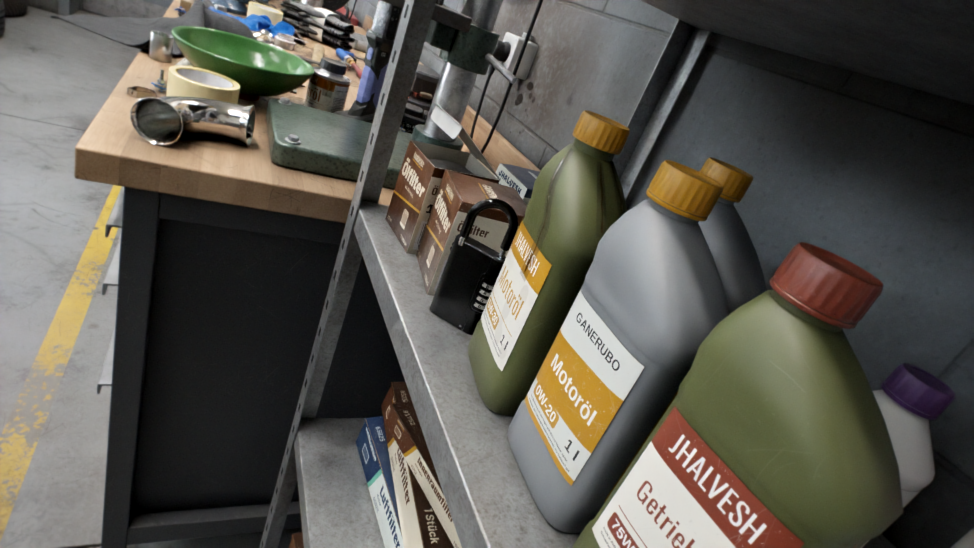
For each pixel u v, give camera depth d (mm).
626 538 293
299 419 846
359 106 1021
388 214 681
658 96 794
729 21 566
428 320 521
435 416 416
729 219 425
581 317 352
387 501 752
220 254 806
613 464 331
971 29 265
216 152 729
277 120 823
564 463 348
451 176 570
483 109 1351
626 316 314
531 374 421
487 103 1335
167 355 865
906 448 326
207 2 1513
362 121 988
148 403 901
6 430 1231
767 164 650
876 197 541
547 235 390
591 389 333
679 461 269
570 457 344
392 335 523
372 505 793
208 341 878
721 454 251
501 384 426
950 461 465
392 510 733
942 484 468
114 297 1718
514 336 413
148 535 1009
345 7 2469
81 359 1470
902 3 269
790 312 241
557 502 351
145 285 750
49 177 2165
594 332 338
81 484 1188
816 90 608
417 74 1233
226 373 923
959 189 482
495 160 1177
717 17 573
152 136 687
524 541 341
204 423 964
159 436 945
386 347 1017
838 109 584
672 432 275
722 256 411
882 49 394
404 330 496
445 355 482
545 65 1119
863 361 534
